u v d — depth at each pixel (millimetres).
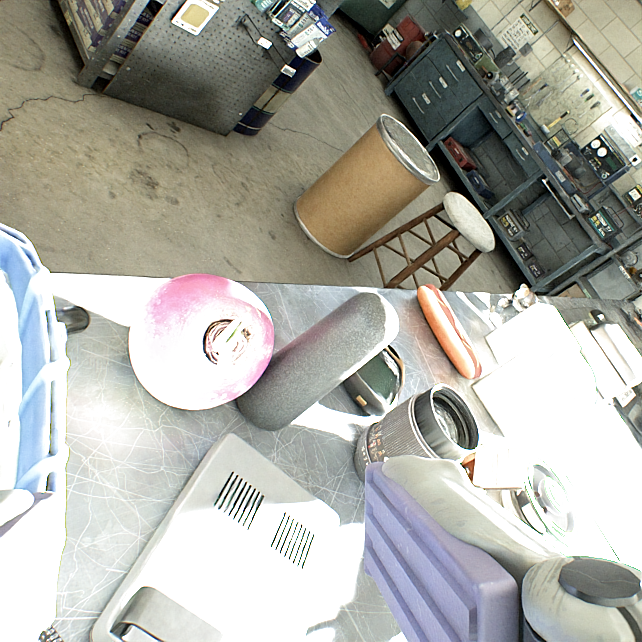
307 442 422
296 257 2458
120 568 272
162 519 302
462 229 2435
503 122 5021
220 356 309
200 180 2246
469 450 414
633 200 4877
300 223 2653
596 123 5305
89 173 1791
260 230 2365
